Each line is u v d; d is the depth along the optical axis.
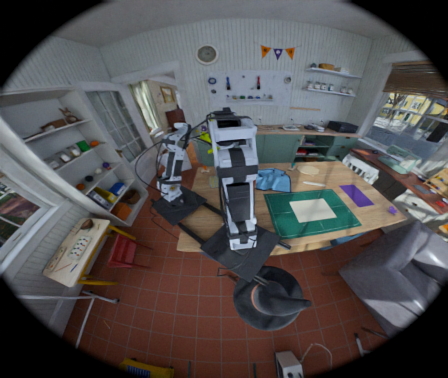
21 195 0.546
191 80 1.447
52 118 0.684
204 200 0.627
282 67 1.290
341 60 1.081
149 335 0.516
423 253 0.390
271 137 1.728
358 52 0.931
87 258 0.657
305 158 2.220
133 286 0.849
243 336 0.536
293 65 1.251
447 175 0.536
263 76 1.399
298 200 0.605
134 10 0.475
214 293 0.835
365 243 0.925
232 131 0.171
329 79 1.338
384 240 0.615
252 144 0.214
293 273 0.914
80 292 0.704
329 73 1.229
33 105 0.500
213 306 0.743
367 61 0.992
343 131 1.643
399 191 1.105
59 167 0.690
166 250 1.188
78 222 0.940
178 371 0.314
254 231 0.294
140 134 1.974
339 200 0.571
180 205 0.585
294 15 0.679
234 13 0.719
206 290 0.858
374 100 1.182
